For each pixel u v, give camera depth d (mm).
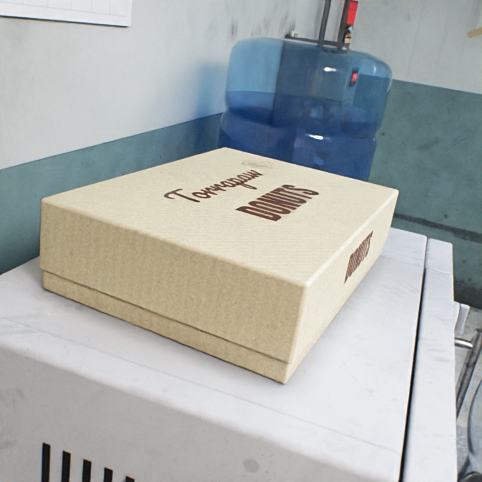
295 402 355
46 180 657
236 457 333
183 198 465
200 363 380
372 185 602
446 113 3163
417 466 320
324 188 561
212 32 1002
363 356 419
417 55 3128
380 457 319
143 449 356
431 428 354
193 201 461
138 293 400
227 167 583
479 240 3299
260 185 537
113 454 366
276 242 401
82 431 369
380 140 3322
